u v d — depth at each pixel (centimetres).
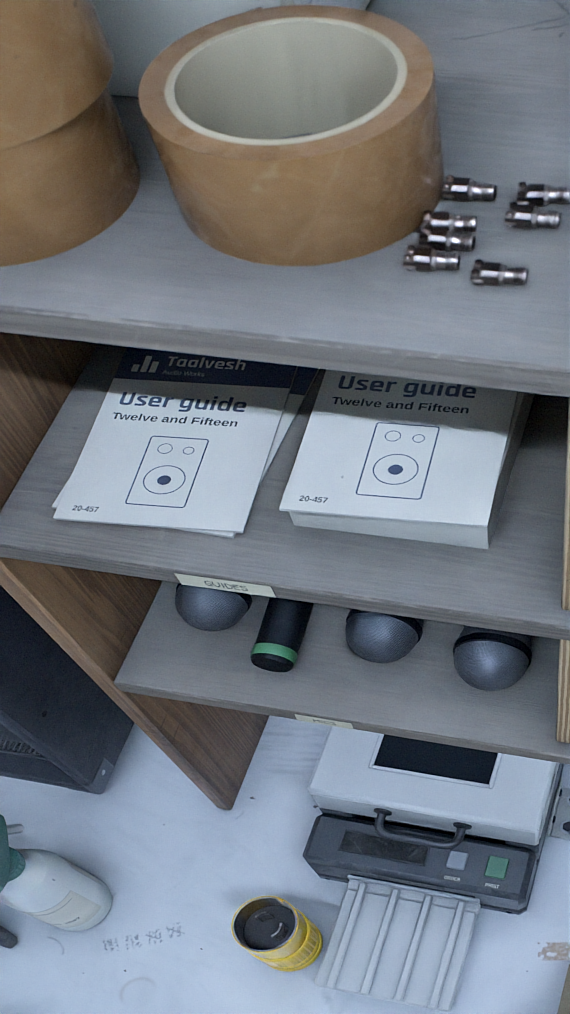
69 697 95.8
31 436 62.6
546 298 38.6
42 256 41.0
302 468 57.4
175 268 40.4
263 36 39.9
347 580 57.5
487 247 40.0
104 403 64.2
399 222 39.8
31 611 68.4
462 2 47.6
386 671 77.9
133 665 79.3
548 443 61.3
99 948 103.4
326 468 57.3
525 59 45.4
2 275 40.8
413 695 76.8
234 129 42.4
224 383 64.4
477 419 58.4
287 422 62.9
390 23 39.1
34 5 34.0
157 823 109.2
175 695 78.4
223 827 108.6
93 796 111.0
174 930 103.8
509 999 99.0
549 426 61.9
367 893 99.9
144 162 43.5
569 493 45.8
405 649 75.4
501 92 44.4
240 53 40.1
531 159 42.3
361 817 104.6
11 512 61.0
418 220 40.5
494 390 59.3
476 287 39.1
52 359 63.0
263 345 39.0
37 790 111.7
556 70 44.9
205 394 64.1
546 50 45.6
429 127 38.2
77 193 39.8
